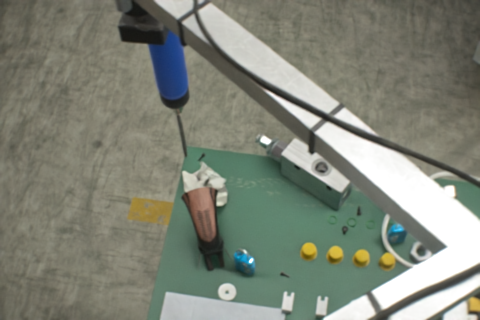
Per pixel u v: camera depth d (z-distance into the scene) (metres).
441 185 1.086
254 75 0.501
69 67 2.336
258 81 0.500
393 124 2.169
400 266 1.020
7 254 1.990
